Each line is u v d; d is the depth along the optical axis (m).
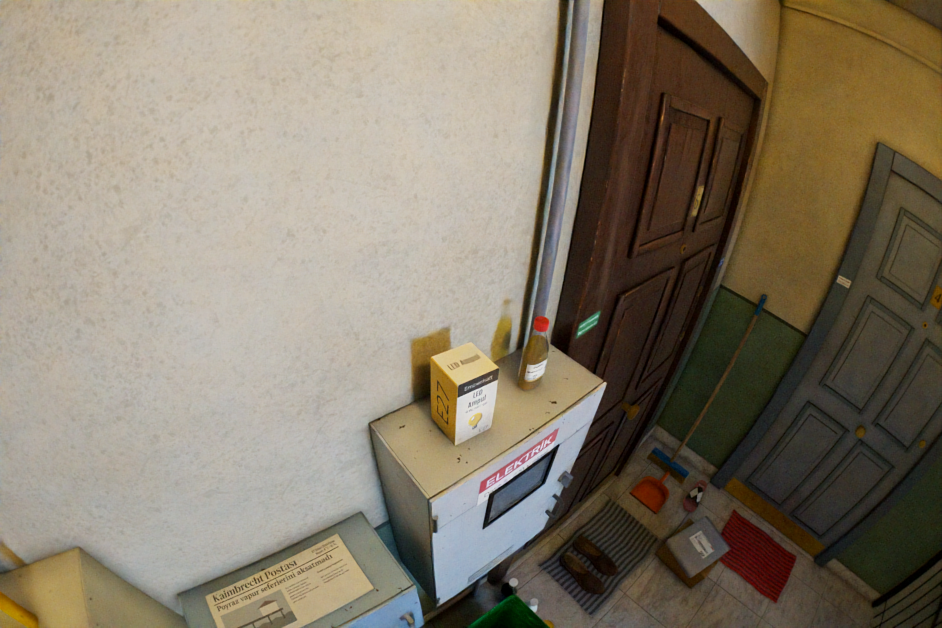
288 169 0.298
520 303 0.625
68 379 0.221
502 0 0.324
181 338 0.299
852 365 1.185
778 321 1.510
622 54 0.421
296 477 0.487
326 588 0.493
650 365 1.301
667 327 1.207
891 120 0.705
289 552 0.539
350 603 0.483
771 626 1.166
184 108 0.210
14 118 0.098
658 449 2.180
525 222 0.536
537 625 1.079
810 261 1.289
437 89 0.347
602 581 1.566
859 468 1.182
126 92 0.168
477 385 0.463
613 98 0.465
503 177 0.466
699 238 1.054
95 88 0.146
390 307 0.456
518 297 0.613
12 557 0.163
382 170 0.360
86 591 0.219
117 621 0.243
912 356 0.893
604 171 0.528
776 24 0.896
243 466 0.415
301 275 0.360
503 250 0.535
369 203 0.370
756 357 1.660
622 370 1.076
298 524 0.537
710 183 0.886
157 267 0.256
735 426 1.855
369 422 0.531
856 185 0.979
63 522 0.239
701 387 1.994
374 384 0.502
